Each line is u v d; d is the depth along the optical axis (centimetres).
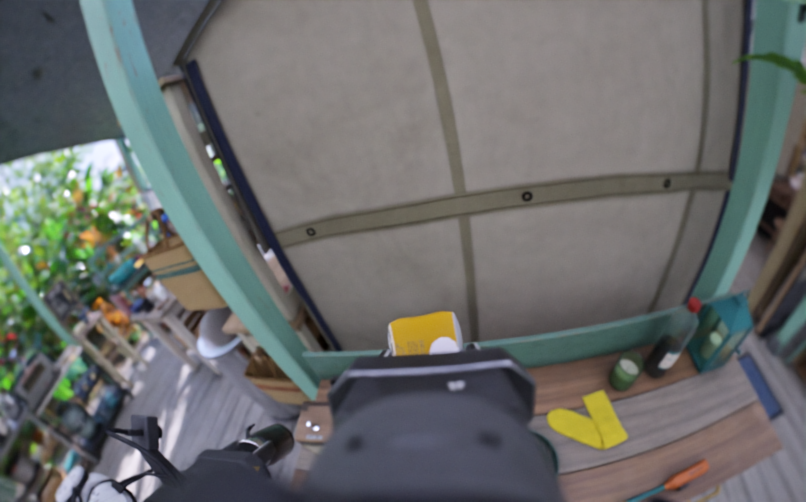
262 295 75.7
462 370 13.5
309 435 52.9
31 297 135.5
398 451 5.6
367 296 91.6
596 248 68.6
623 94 42.0
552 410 53.7
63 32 51.9
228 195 73.0
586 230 65.7
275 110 56.6
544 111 49.7
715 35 21.8
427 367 14.1
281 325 82.4
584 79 42.7
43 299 146.8
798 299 53.2
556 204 62.3
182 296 79.9
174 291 78.8
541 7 35.2
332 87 52.8
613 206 59.8
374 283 87.3
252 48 47.2
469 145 57.5
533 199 62.6
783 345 57.3
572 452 44.5
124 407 192.9
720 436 27.2
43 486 81.3
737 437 23.9
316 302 96.6
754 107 21.0
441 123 55.2
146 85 38.6
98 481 19.9
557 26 37.0
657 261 66.7
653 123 43.2
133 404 194.7
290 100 55.3
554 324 89.3
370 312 96.2
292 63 50.0
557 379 59.4
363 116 56.2
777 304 63.4
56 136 134.8
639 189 54.4
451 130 55.6
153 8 84.5
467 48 44.4
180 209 52.8
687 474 25.8
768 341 71.6
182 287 76.5
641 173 51.8
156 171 47.0
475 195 64.4
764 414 21.7
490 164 59.3
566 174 57.4
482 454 5.3
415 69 49.0
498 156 57.8
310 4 41.2
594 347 57.2
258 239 79.3
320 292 93.6
